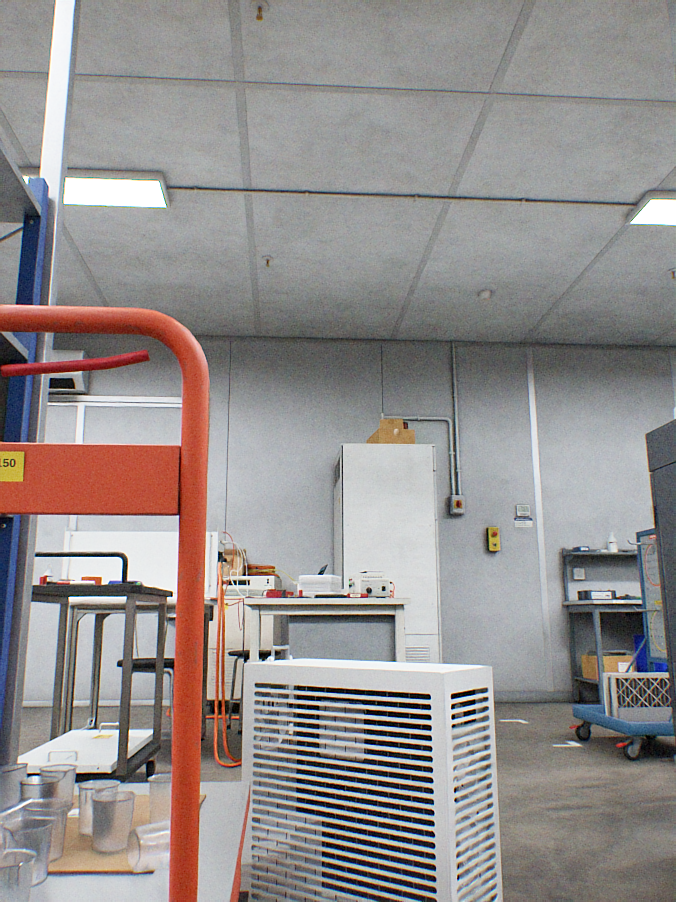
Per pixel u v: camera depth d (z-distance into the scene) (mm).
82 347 6223
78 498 717
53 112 1877
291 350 6344
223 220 4472
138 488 723
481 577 6037
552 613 6013
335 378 6317
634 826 2398
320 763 1916
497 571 6056
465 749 1564
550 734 4256
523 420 6351
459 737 1603
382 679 1611
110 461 727
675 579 2231
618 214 4415
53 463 723
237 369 6275
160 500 722
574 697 5800
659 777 3120
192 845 690
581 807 2637
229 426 6164
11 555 1594
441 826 1476
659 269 5119
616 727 3604
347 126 3615
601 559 6137
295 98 3419
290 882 1658
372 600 3465
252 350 6320
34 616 5734
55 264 1811
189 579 713
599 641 5403
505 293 5496
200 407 733
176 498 724
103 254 4889
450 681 1549
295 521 6031
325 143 3745
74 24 1946
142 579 3905
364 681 1637
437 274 5187
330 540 6017
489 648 5919
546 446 6315
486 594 6010
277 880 1695
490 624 5960
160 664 3208
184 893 682
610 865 2025
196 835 694
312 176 4027
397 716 1811
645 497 6278
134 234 4634
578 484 6262
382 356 6389
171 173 3996
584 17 2958
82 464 725
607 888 1854
